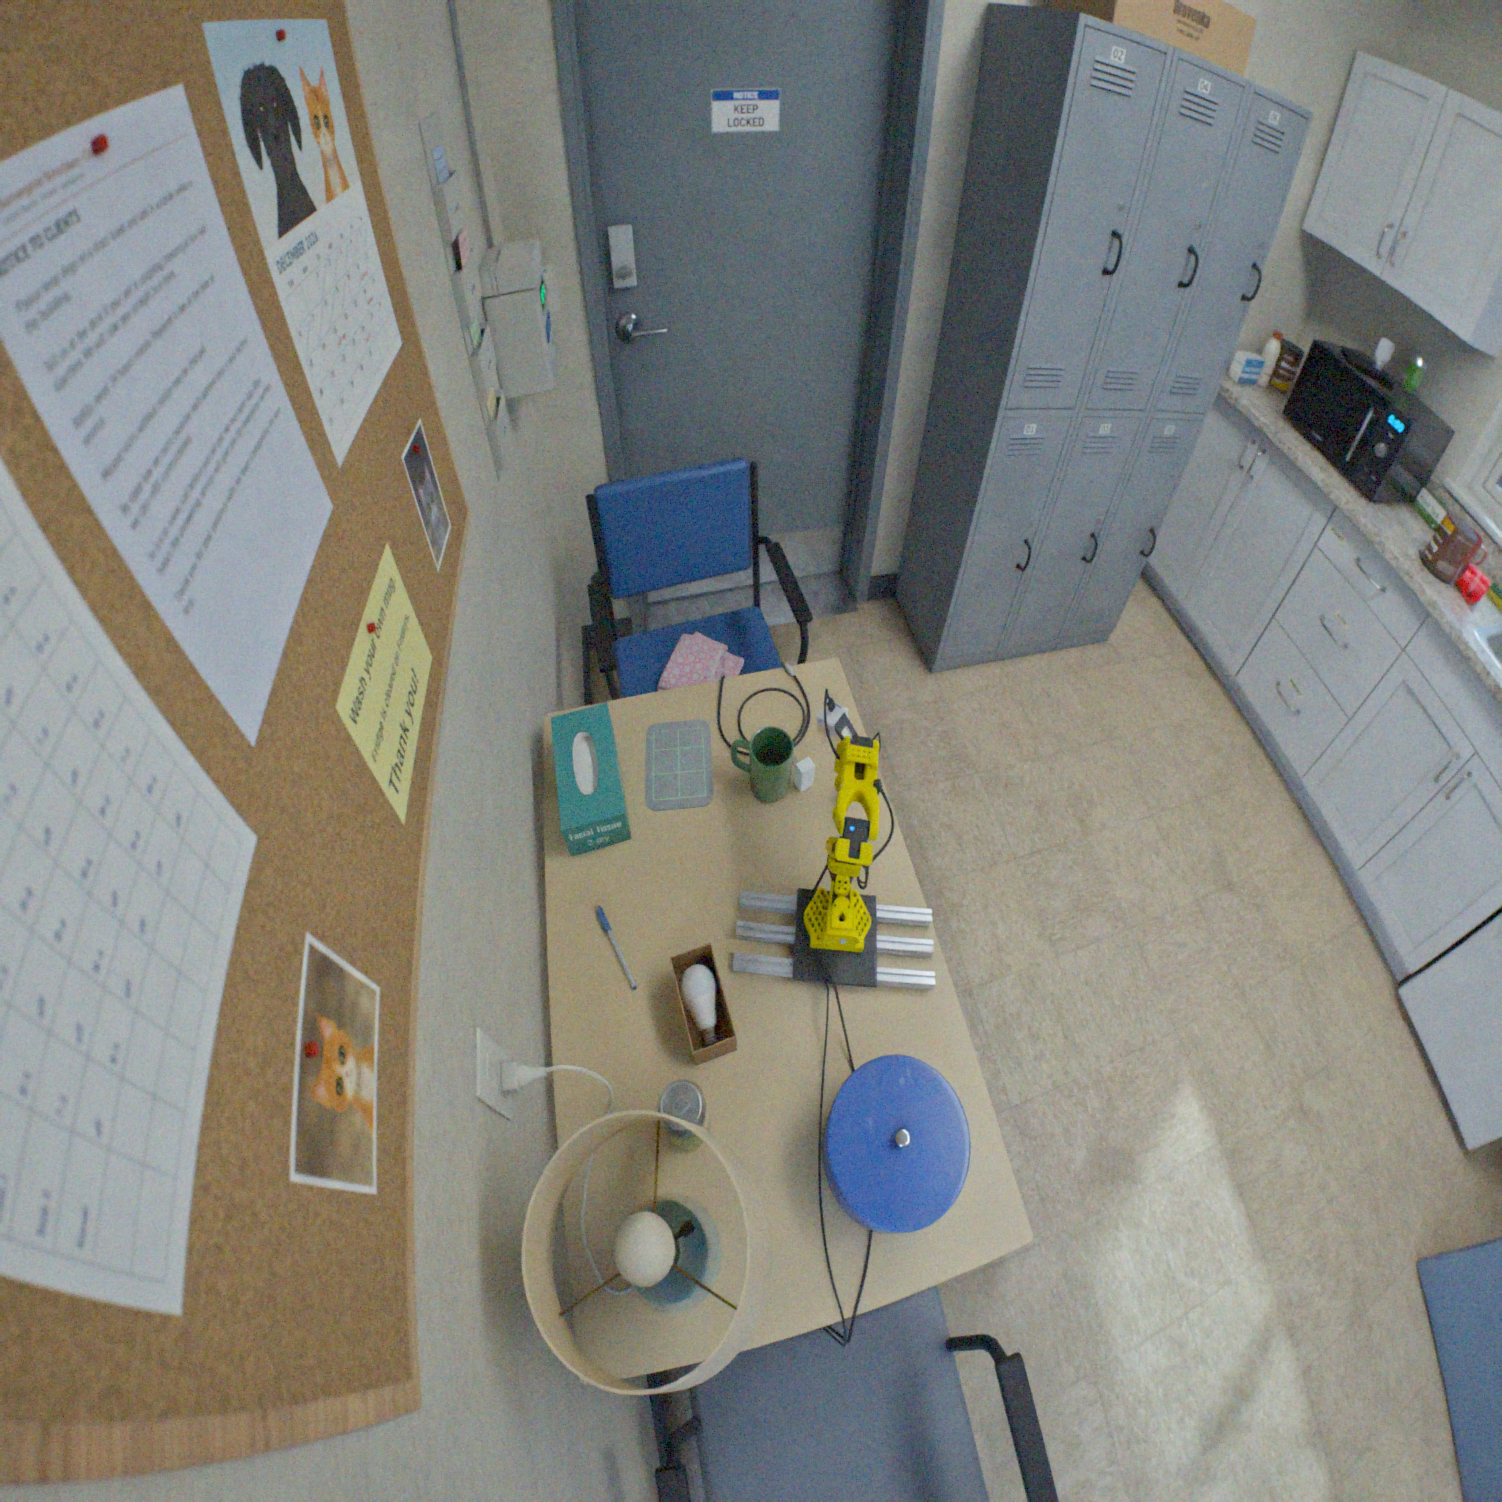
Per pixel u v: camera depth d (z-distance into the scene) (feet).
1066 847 6.398
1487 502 4.770
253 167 0.993
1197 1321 3.894
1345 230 4.927
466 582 2.847
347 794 1.389
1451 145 3.341
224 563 0.967
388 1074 1.348
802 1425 2.707
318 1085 1.051
